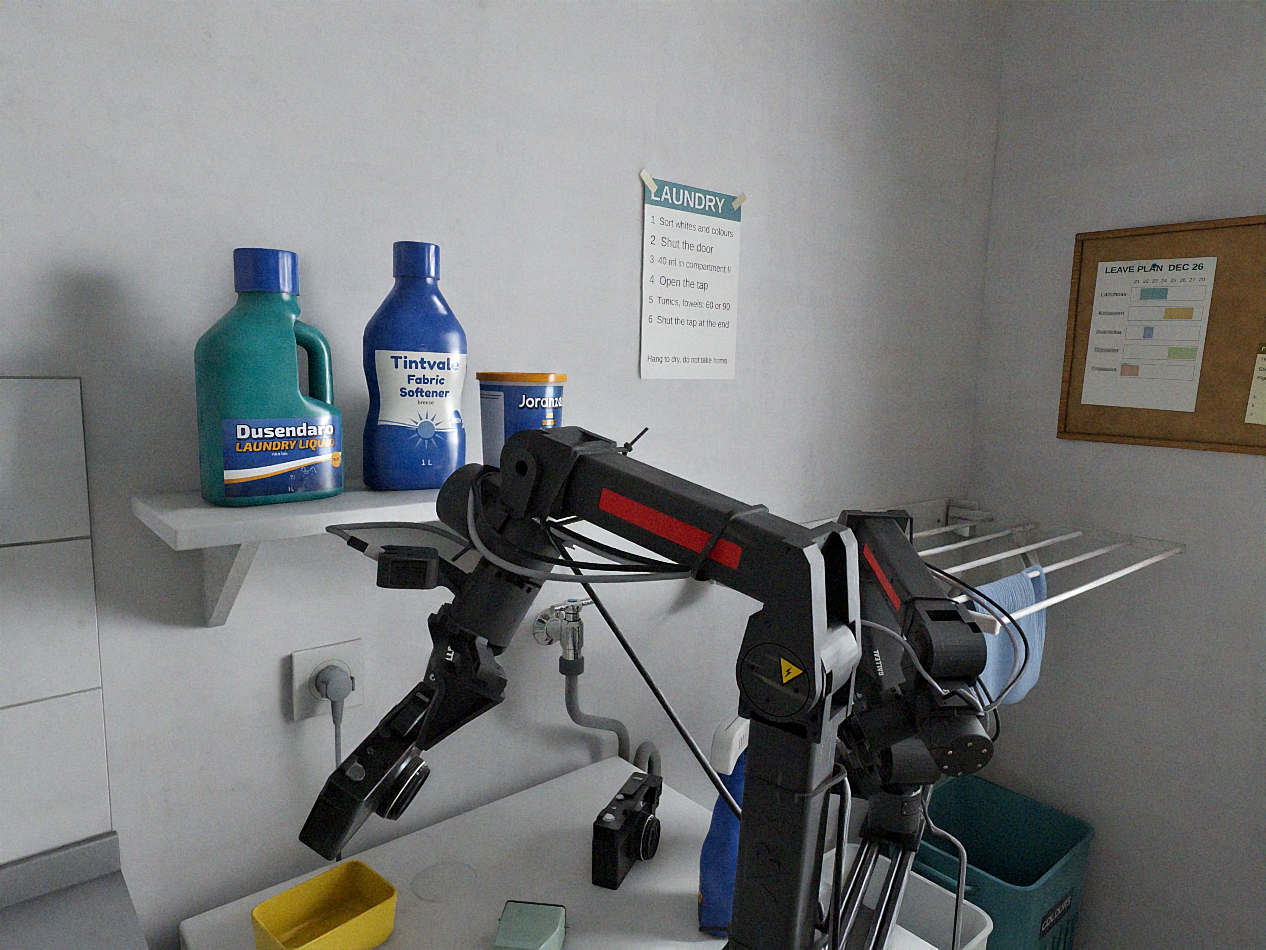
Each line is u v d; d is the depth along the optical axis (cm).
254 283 75.3
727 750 81.7
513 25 102.7
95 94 75.7
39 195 73.9
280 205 87.3
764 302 139.9
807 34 138.9
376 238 94.5
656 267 122.5
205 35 80.9
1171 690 165.9
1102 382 170.4
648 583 129.8
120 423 80.1
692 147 124.9
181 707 86.8
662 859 97.3
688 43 121.9
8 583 75.0
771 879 55.1
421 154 96.9
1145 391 164.4
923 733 86.4
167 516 70.8
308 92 87.8
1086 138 170.7
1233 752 158.5
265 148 85.7
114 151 77.1
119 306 78.9
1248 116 149.6
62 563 77.6
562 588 118.5
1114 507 171.6
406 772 63.8
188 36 80.0
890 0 152.9
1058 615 182.0
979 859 188.7
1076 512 177.5
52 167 74.2
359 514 76.3
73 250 76.0
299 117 87.5
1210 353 155.7
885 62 154.2
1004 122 183.3
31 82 72.6
